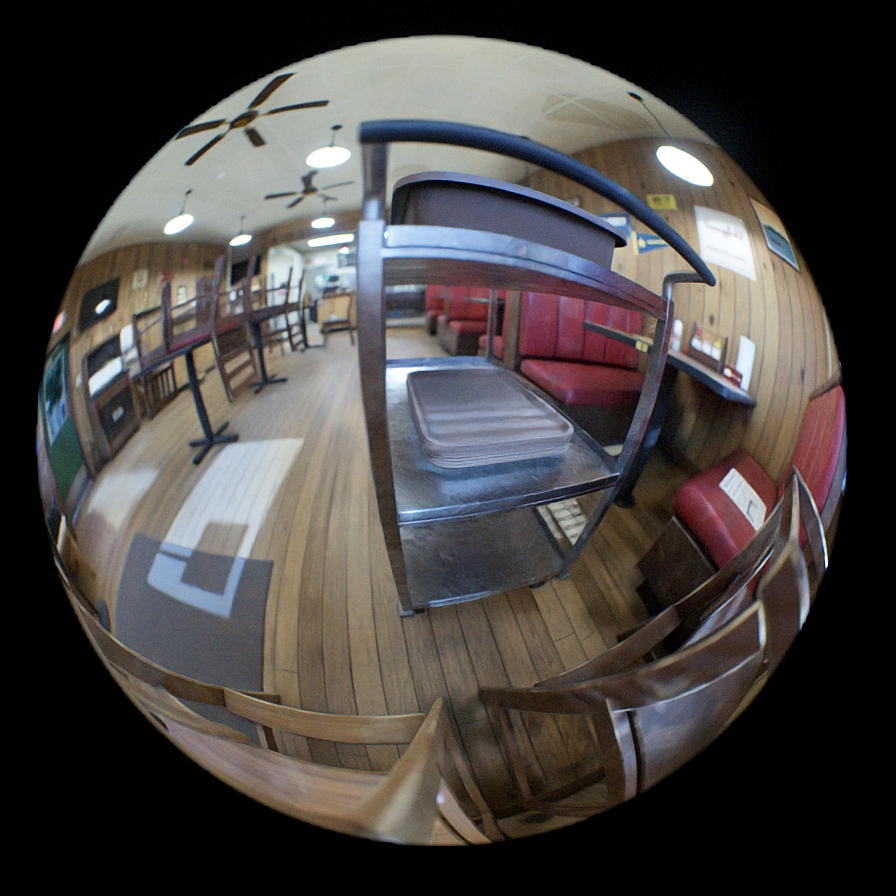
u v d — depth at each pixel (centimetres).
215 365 344.9
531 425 51.9
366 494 109.2
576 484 39.2
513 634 58.7
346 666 47.2
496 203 22.3
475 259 19.5
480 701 40.3
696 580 36.0
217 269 66.7
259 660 39.3
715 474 49.6
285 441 141.5
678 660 6.3
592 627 56.0
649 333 93.2
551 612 63.8
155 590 36.3
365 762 18.2
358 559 81.0
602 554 80.9
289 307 191.7
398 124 5.5
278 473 116.0
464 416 54.0
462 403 59.5
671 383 71.5
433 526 75.4
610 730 6.7
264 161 83.6
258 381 246.3
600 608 61.4
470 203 22.1
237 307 408.9
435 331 444.2
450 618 64.4
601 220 21.8
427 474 44.4
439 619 64.1
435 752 9.4
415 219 24.3
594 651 48.2
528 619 62.7
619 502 103.1
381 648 54.3
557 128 66.2
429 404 58.4
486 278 38.0
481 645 56.3
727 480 45.4
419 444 52.1
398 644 56.0
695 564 38.3
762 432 50.5
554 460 48.7
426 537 71.7
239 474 111.6
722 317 67.0
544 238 26.1
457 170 217.4
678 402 125.5
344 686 41.3
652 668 8.5
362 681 43.9
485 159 175.1
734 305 51.9
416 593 56.1
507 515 79.5
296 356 338.3
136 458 103.4
